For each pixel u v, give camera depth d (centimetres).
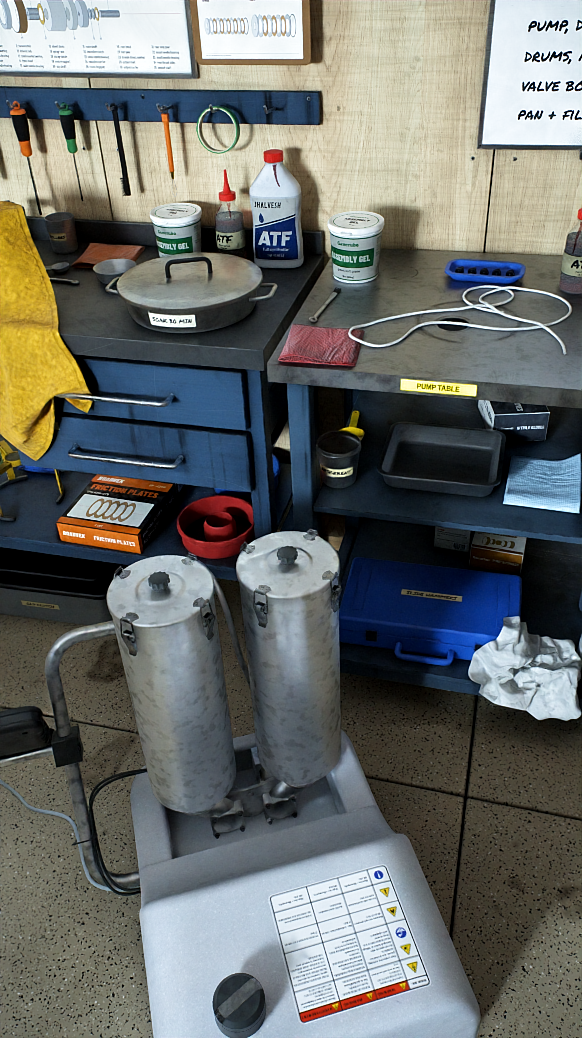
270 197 173.0
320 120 172.5
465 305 157.6
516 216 173.7
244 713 198.2
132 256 189.0
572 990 147.7
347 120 171.2
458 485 159.1
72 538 197.8
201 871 144.3
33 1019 147.7
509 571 202.9
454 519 155.4
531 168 167.8
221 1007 109.9
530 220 173.5
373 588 189.3
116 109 175.9
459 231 178.3
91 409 170.5
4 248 166.7
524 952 152.9
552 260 173.1
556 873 164.3
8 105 178.6
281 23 159.6
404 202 177.7
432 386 136.8
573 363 137.7
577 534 150.5
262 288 173.5
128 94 177.5
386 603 185.3
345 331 149.4
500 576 190.8
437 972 115.9
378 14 159.3
